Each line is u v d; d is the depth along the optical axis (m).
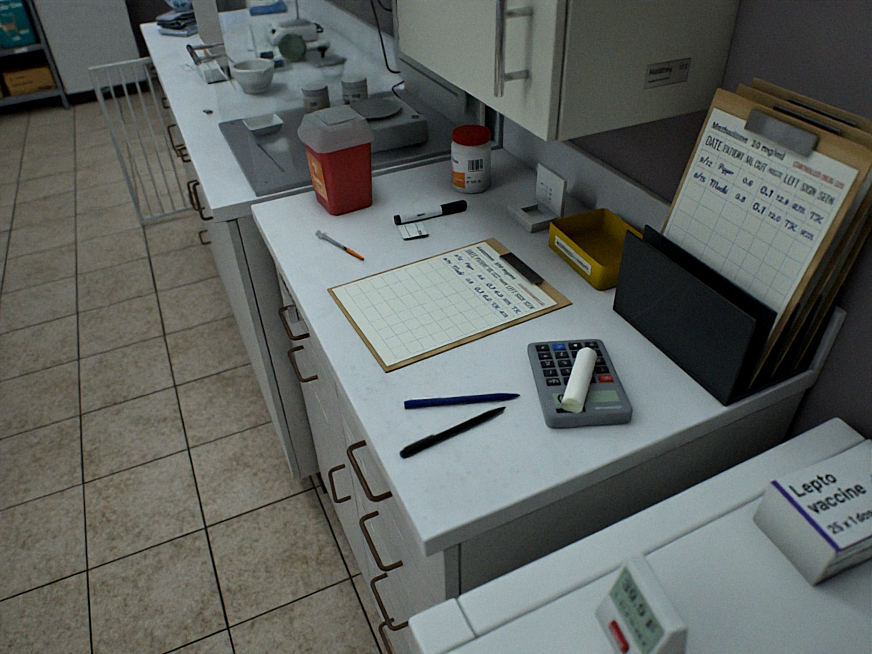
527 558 0.745
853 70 0.660
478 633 0.576
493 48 0.806
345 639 1.471
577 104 0.744
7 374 2.242
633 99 0.775
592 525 0.769
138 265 2.787
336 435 1.177
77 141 3.985
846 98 0.676
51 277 2.737
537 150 1.249
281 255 1.058
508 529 0.687
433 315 0.909
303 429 1.621
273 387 1.505
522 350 0.850
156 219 3.116
